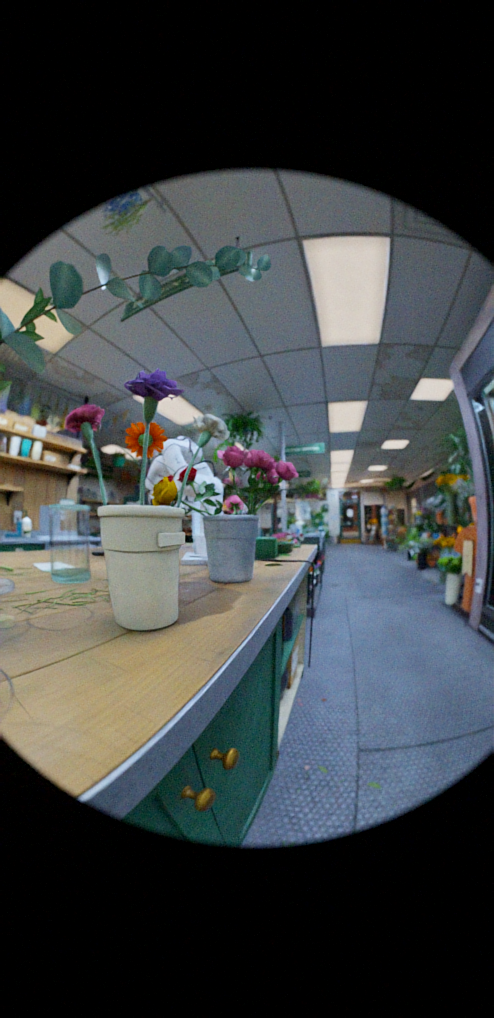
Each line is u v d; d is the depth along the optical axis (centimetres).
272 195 50.5
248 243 87.8
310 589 251.4
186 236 77.5
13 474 163.9
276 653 51.5
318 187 41.3
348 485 1053.0
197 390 280.9
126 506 23.6
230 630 26.5
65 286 7.5
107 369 207.4
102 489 26.8
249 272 19.8
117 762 6.3
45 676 11.3
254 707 37.3
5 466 153.9
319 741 72.6
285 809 36.3
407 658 129.5
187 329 170.3
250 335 184.2
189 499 128.8
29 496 184.0
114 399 274.9
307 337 184.6
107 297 113.5
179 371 235.4
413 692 91.7
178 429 406.7
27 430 164.1
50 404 245.8
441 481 370.7
